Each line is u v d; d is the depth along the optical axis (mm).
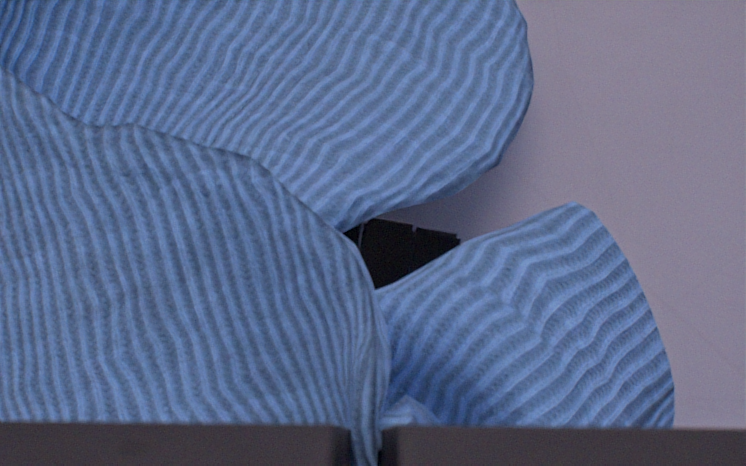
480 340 168
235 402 172
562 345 171
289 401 169
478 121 196
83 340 180
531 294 172
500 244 176
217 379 172
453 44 203
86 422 74
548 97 212
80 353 180
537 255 176
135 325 176
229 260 169
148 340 175
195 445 73
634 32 213
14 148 184
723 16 213
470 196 211
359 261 159
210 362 172
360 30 202
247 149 189
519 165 211
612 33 213
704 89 212
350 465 161
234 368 171
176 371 174
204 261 171
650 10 214
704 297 209
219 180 167
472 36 205
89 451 72
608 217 210
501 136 196
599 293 179
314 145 187
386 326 157
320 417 167
